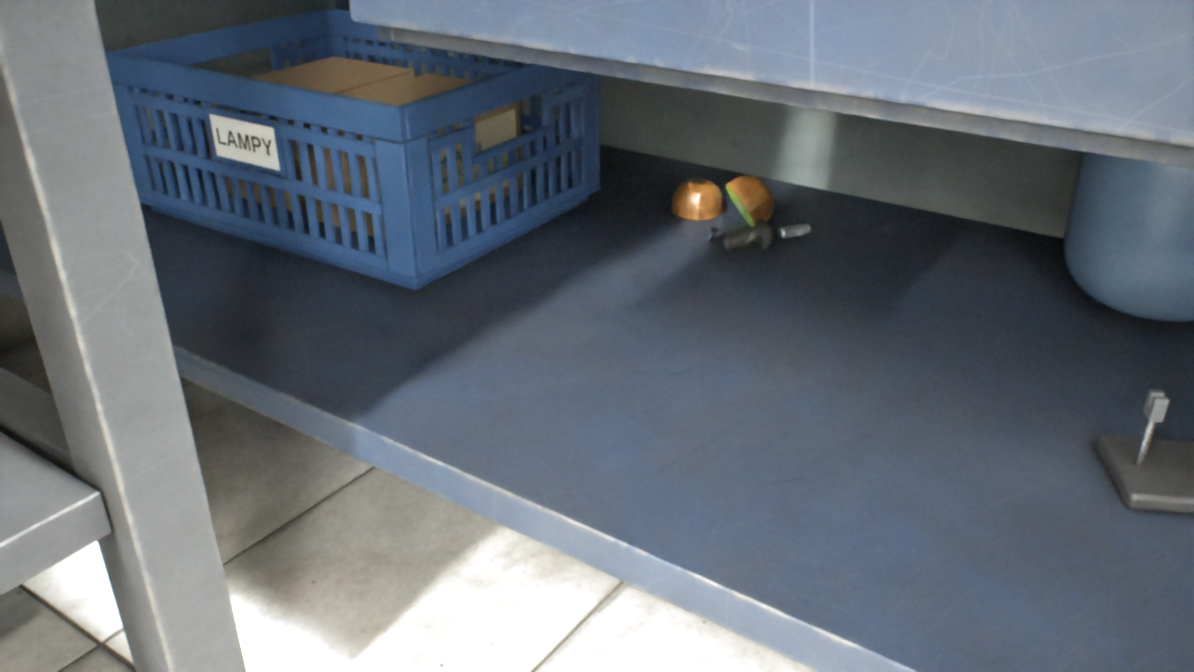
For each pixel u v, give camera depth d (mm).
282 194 946
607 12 437
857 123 1166
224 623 652
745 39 405
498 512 653
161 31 1290
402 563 881
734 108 1250
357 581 861
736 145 1268
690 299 890
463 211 1019
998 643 523
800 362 788
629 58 440
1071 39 337
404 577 865
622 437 695
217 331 838
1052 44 341
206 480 991
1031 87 350
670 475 655
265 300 890
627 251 987
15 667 775
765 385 757
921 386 755
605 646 793
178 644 625
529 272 943
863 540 597
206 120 961
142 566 589
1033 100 352
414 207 862
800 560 581
